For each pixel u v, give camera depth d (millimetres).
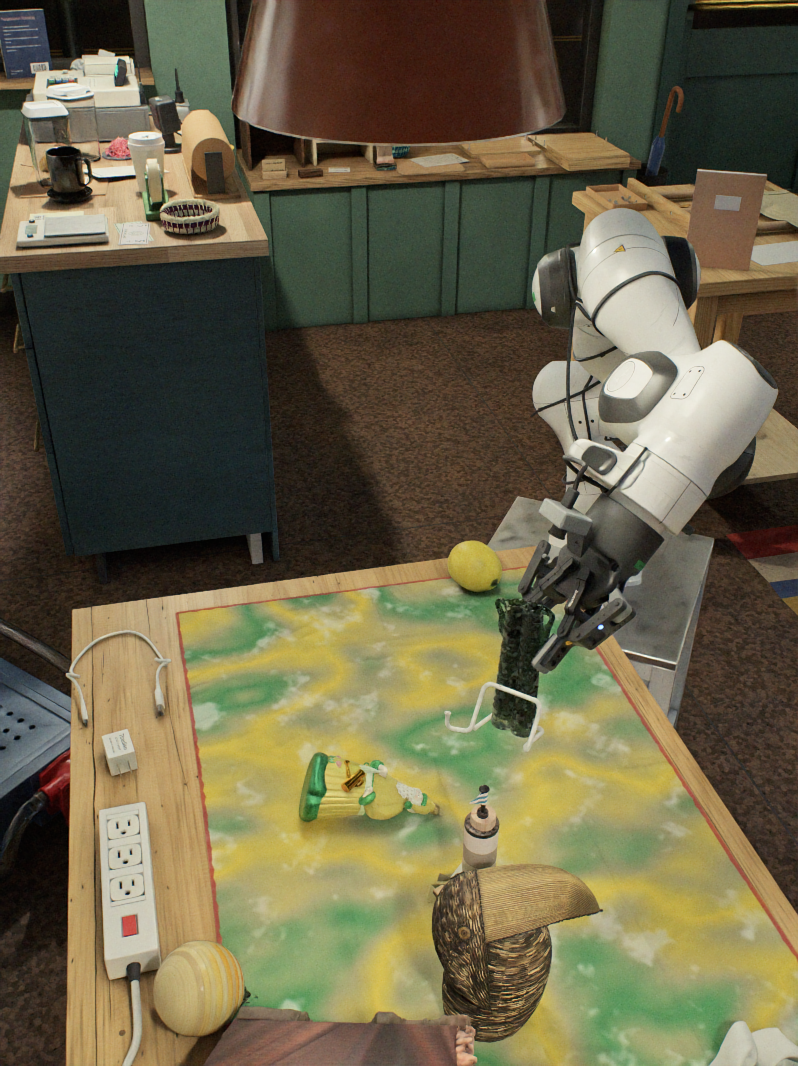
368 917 1140
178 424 2692
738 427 976
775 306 2756
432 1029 930
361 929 1127
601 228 1280
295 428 3658
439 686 1450
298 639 1531
